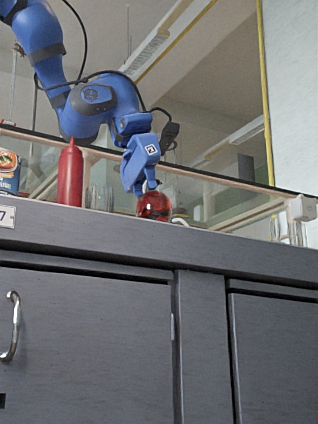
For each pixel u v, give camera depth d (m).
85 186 1.753
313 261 1.255
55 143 1.762
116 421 0.945
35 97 2.193
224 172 8.272
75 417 0.914
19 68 5.484
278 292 1.210
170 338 1.044
